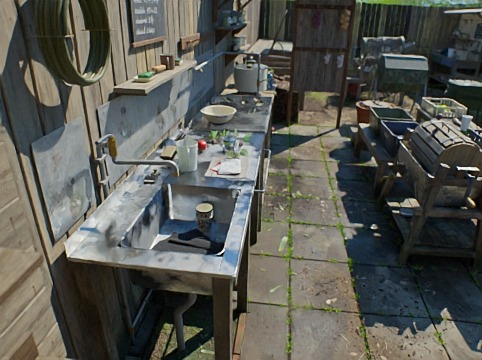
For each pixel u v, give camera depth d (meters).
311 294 2.204
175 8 2.239
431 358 1.780
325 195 3.390
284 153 4.362
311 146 4.602
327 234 2.800
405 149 2.685
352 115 6.023
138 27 1.658
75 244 1.209
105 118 1.428
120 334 1.720
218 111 2.756
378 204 3.108
